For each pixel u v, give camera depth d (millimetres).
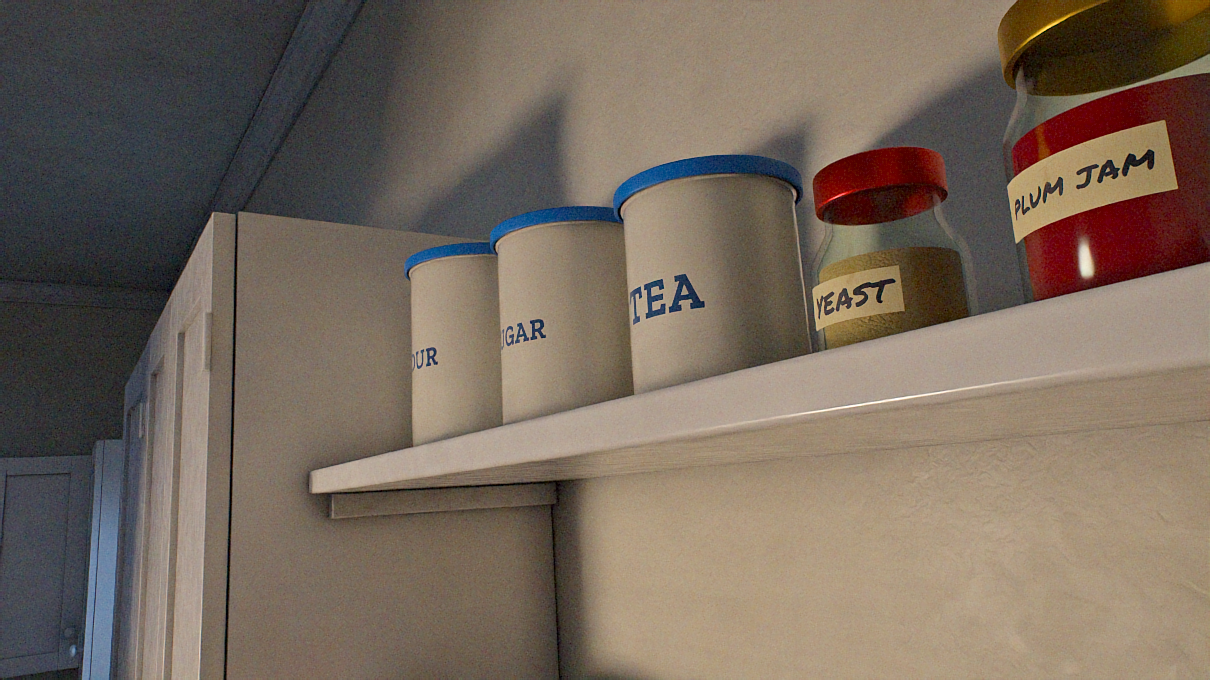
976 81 481
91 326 3500
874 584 523
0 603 2933
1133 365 175
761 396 266
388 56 1406
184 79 1914
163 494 967
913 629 499
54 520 3052
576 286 551
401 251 832
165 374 1019
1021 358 195
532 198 940
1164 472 391
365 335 797
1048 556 434
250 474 722
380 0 1457
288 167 2024
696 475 673
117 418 3486
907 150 321
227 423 723
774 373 261
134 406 1496
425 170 1233
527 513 850
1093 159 227
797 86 600
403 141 1322
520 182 967
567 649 828
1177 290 169
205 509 702
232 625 694
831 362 242
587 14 856
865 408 232
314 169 1804
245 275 751
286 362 755
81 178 2423
